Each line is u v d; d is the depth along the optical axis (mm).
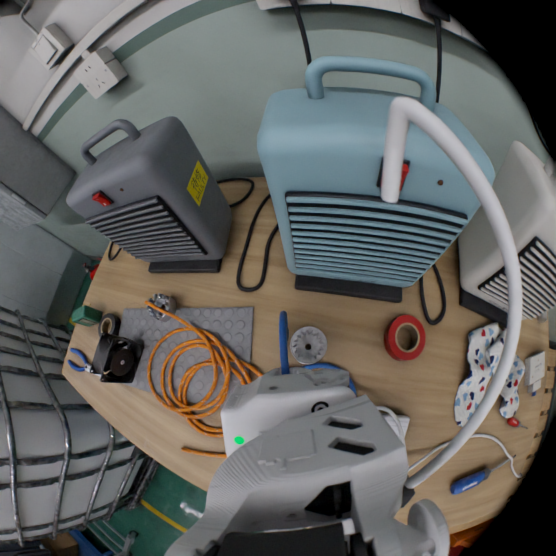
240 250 376
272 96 138
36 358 705
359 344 245
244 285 348
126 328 414
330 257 210
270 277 334
